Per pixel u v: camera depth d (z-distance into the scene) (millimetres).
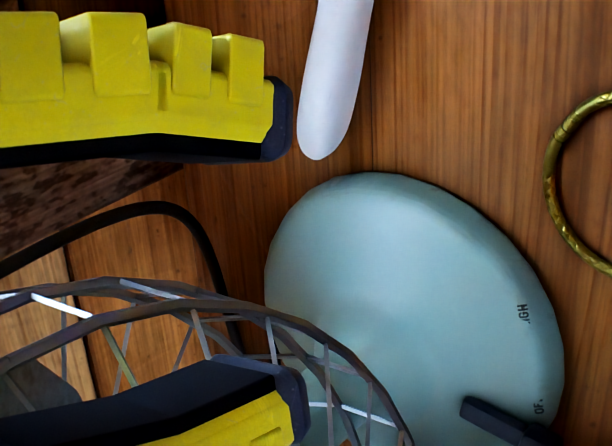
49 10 509
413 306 322
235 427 127
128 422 118
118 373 234
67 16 522
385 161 339
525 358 310
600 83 269
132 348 641
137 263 626
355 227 334
